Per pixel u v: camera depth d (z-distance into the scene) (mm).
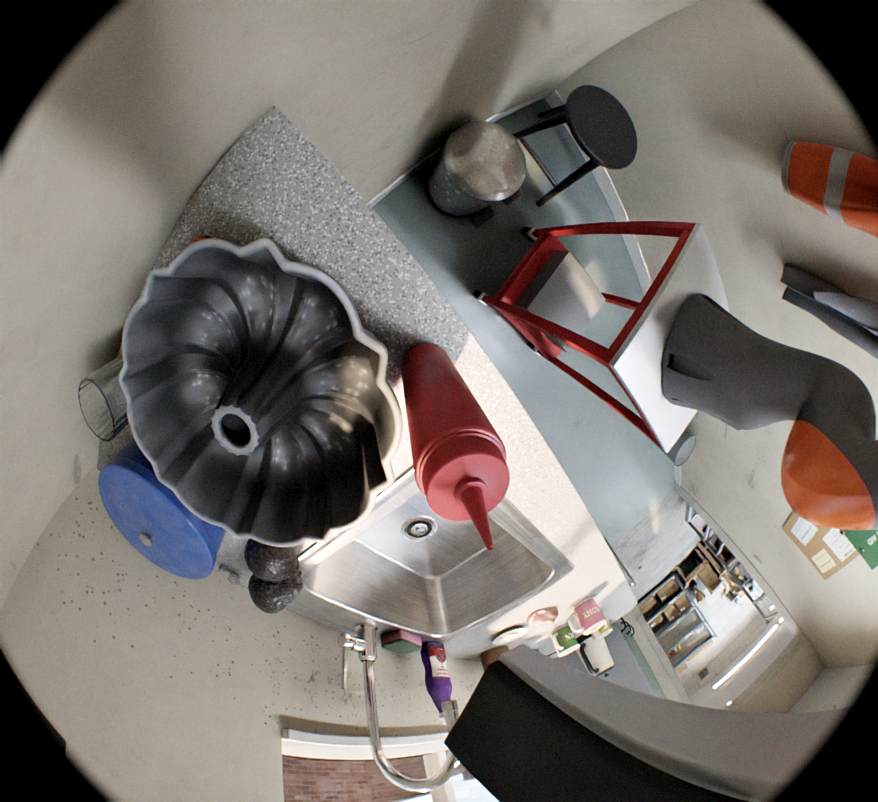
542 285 860
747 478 1046
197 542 230
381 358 176
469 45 223
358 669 476
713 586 3036
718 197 481
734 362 298
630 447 1778
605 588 710
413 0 96
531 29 209
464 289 1126
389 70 212
